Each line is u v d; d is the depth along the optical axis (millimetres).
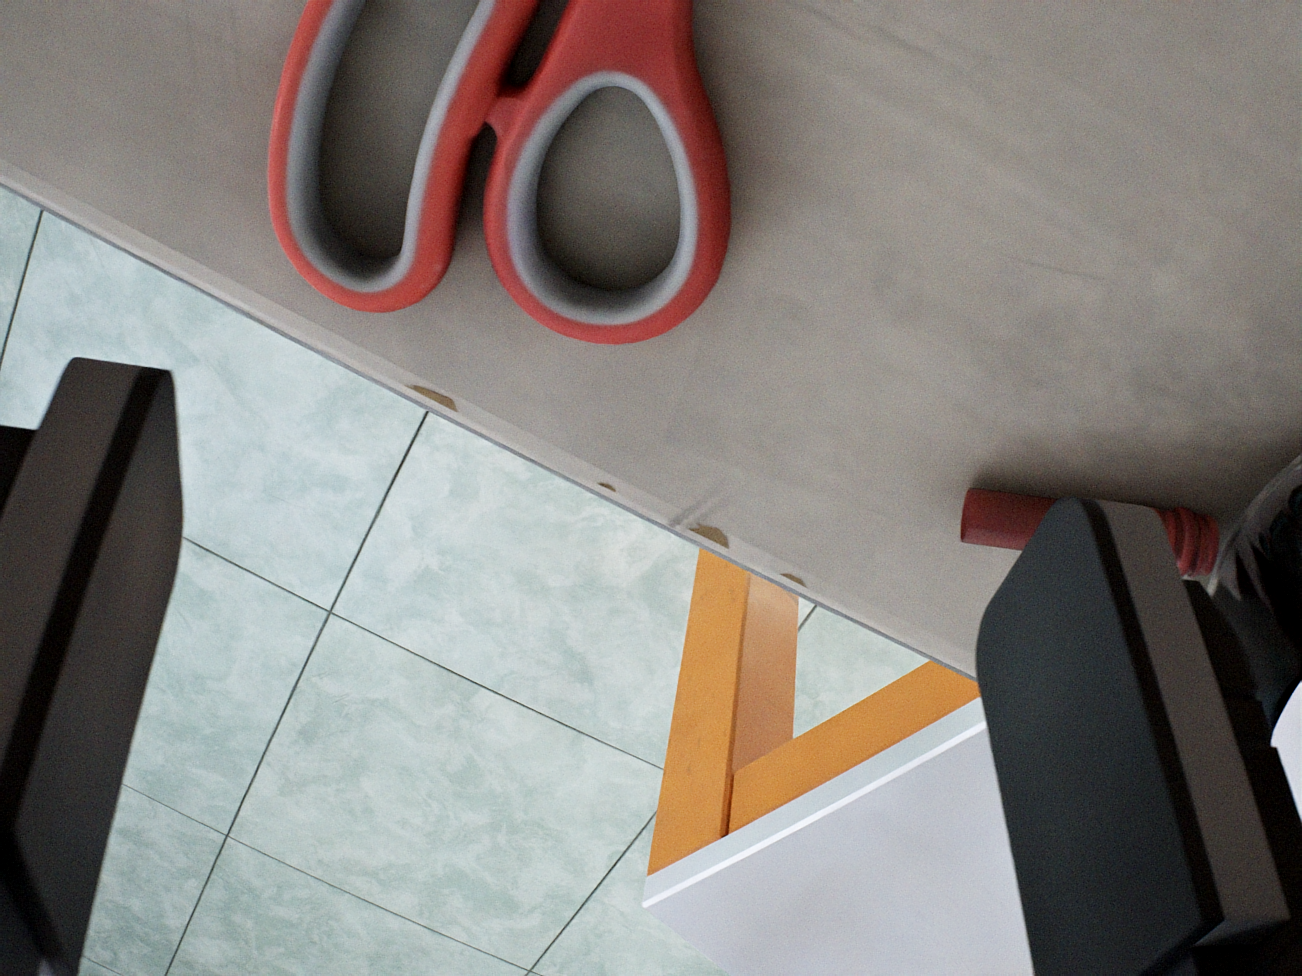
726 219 203
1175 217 206
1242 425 222
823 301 218
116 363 84
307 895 1483
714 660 585
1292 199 202
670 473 235
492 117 197
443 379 230
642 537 1199
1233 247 207
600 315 210
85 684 72
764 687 572
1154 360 218
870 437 229
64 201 219
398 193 214
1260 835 78
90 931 1572
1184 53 193
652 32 188
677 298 207
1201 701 85
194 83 207
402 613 1264
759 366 224
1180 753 81
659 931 1457
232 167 214
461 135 197
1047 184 205
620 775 1342
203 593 1275
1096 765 88
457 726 1328
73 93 209
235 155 213
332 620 1276
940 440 228
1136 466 228
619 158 209
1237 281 210
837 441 230
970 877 454
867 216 210
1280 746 186
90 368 82
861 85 200
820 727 489
